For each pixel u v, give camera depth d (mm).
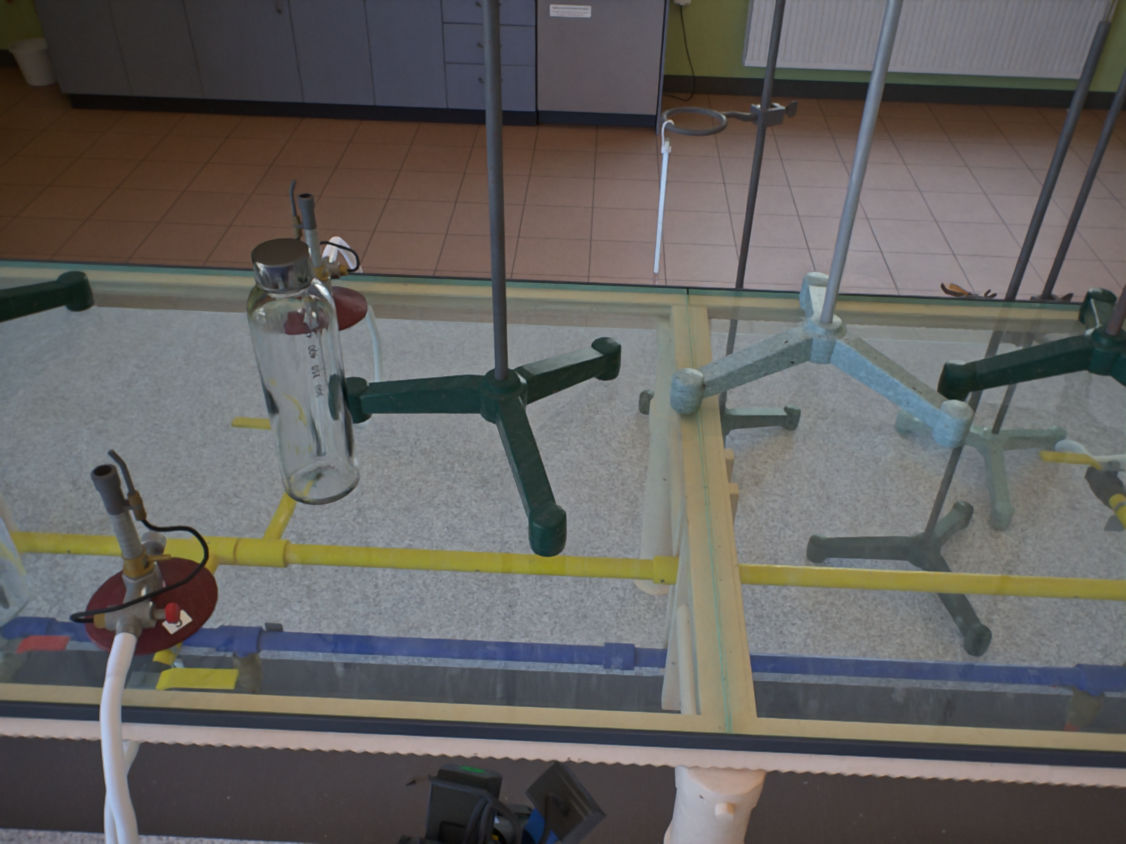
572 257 3938
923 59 5146
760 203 4367
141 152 4619
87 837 1087
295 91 4859
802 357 950
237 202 4240
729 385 938
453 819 875
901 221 4265
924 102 5399
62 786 1242
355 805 1233
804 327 951
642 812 1235
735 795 671
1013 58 5123
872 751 664
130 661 662
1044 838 1222
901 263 3970
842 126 5102
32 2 5241
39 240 3932
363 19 4632
